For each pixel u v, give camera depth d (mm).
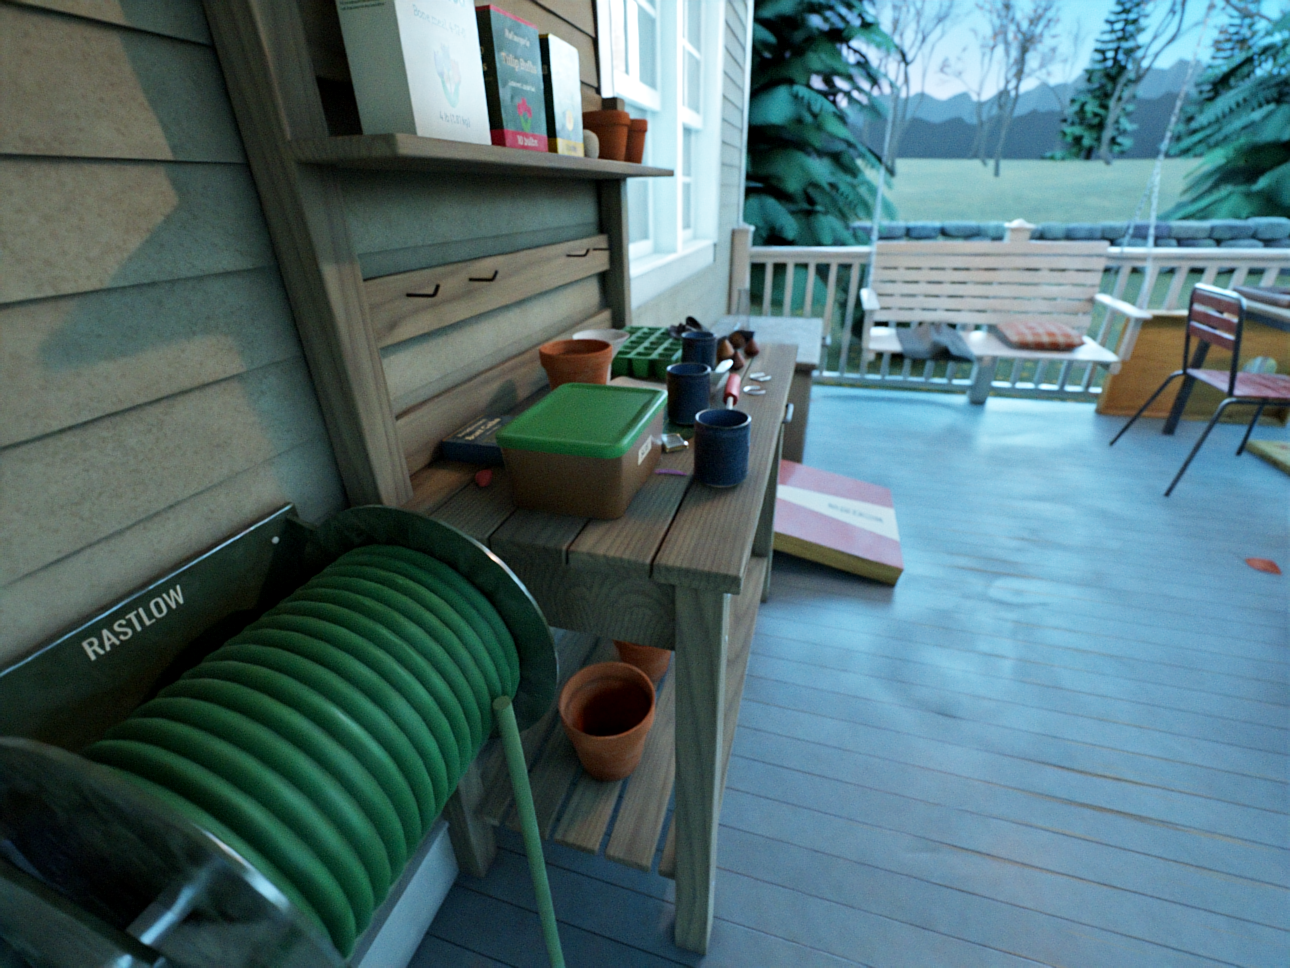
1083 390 3401
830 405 3605
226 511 619
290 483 692
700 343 1225
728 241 3503
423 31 614
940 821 1224
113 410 503
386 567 551
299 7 601
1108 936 1027
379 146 538
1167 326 3131
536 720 647
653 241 2322
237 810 353
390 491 760
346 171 725
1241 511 2338
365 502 758
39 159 444
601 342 1113
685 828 867
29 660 452
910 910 1074
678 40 2007
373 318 750
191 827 307
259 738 386
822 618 1815
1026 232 3124
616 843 1016
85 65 462
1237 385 2397
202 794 352
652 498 786
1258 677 1555
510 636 584
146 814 310
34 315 450
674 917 1073
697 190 2888
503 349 1134
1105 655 1643
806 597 1911
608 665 1186
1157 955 1000
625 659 1315
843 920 1062
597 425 751
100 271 484
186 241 548
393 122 620
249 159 584
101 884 406
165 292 540
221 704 406
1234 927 1034
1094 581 1950
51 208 452
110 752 369
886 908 1078
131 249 505
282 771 383
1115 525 2266
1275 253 2863
